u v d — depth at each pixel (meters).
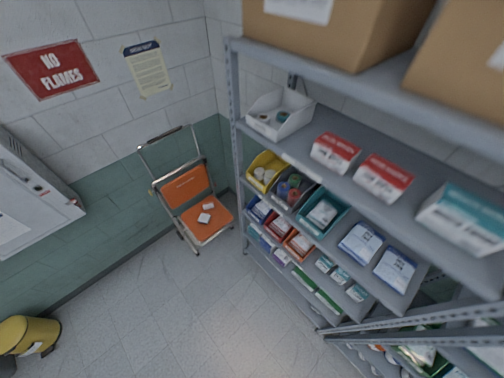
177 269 1.983
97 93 1.053
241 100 1.377
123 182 1.485
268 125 0.793
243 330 1.663
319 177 0.633
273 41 0.531
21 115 0.895
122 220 1.690
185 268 1.990
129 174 1.484
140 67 1.116
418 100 0.356
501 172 0.583
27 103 0.886
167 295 1.834
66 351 1.559
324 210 0.900
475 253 0.460
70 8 0.805
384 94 0.372
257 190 1.043
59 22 0.808
